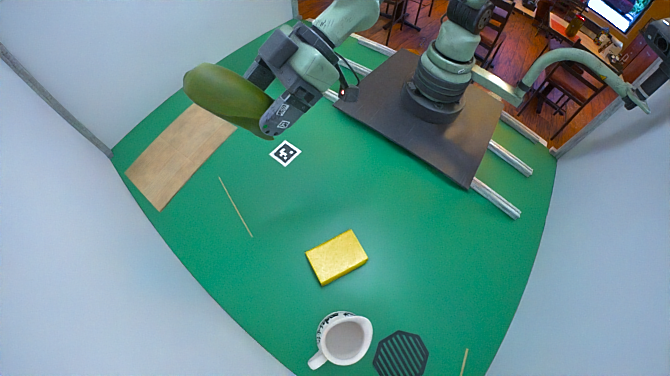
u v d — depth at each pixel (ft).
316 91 0.883
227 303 1.406
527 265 1.503
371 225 1.643
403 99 1.996
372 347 1.311
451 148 1.824
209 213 1.663
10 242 0.326
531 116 5.747
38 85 1.010
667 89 0.685
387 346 1.303
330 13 0.750
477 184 1.711
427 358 1.262
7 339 0.189
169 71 2.023
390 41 6.922
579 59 0.958
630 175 0.889
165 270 1.159
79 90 1.361
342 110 1.969
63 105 1.299
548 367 0.808
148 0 1.394
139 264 0.946
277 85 2.230
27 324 0.250
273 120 0.885
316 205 1.701
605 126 1.305
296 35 0.790
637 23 5.872
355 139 1.947
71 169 0.950
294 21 2.830
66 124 1.306
